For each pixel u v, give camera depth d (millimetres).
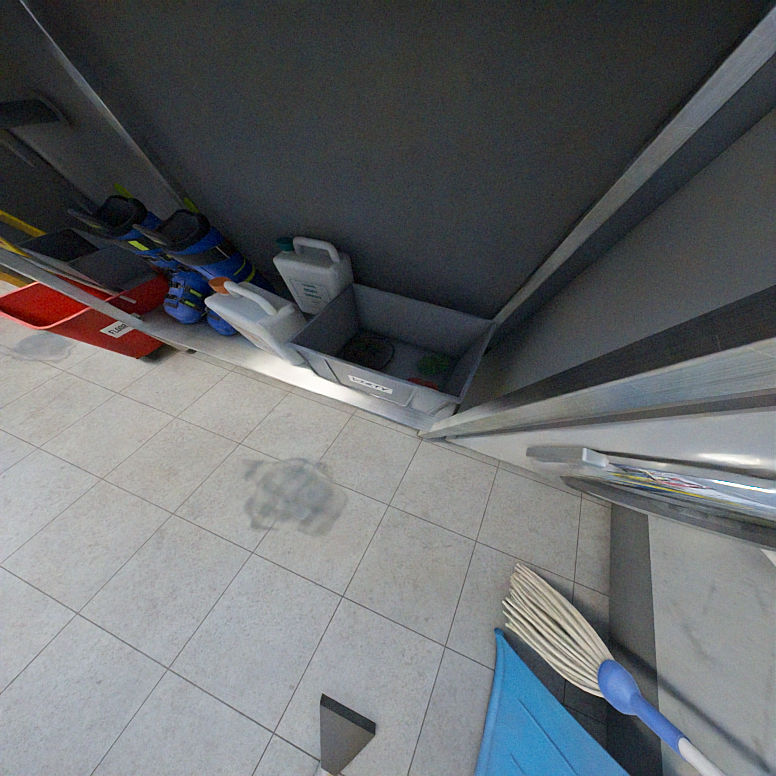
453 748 433
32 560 545
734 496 192
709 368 89
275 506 629
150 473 658
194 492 638
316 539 595
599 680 358
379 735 436
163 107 472
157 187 695
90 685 450
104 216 480
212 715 439
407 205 484
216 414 763
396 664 486
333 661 483
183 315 655
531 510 657
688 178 317
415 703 459
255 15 316
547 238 449
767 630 362
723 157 272
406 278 684
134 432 718
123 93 474
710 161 297
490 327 470
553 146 333
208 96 426
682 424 163
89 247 691
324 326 502
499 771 401
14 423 714
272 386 831
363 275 739
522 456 511
